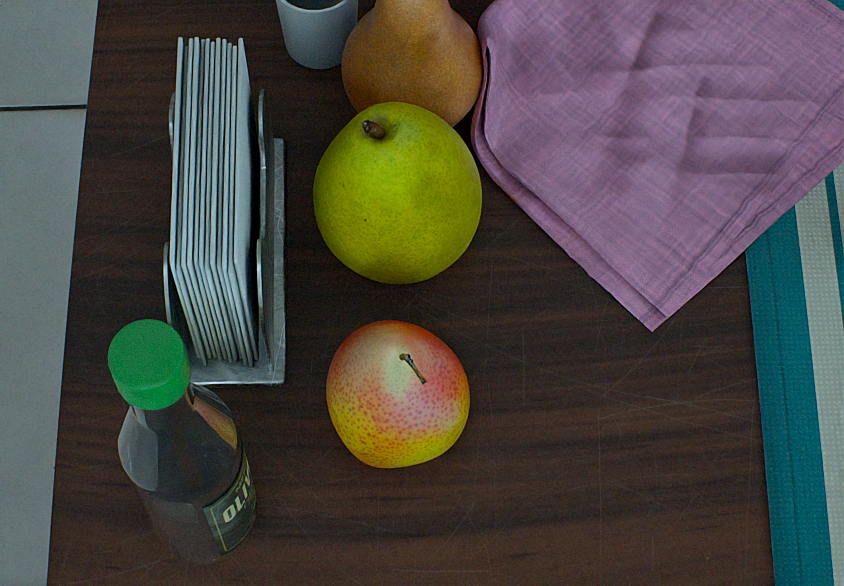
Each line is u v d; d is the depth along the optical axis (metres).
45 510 1.566
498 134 0.860
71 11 1.807
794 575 0.771
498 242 0.847
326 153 0.797
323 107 0.880
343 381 0.756
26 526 1.559
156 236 0.848
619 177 0.858
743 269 0.841
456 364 0.766
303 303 0.832
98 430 0.803
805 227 0.848
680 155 0.863
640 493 0.790
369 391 0.745
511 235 0.848
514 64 0.883
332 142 0.797
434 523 0.784
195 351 0.815
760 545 0.779
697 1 0.903
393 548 0.779
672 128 0.870
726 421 0.806
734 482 0.793
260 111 0.783
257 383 0.809
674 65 0.887
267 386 0.813
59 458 0.797
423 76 0.816
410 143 0.759
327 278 0.838
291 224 0.851
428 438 0.754
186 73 0.761
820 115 0.872
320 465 0.796
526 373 0.816
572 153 0.863
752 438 0.802
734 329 0.827
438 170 0.769
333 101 0.882
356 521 0.784
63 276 1.671
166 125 0.875
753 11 0.900
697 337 0.825
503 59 0.878
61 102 1.758
